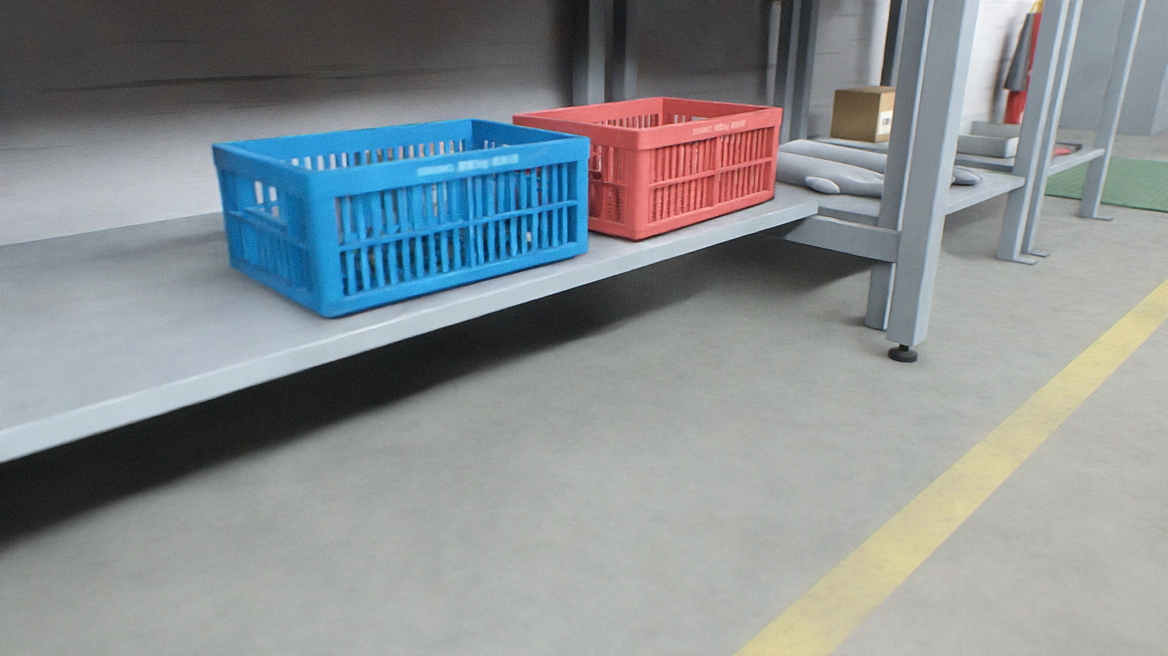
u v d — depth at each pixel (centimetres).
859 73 219.8
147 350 63.8
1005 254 160.4
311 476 85.1
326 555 73.0
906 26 111.2
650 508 80.3
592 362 112.9
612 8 150.8
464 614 66.1
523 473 86.0
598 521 78.2
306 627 64.5
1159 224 188.8
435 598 67.8
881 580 70.4
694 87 173.0
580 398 102.5
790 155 150.5
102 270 82.6
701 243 99.0
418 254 74.0
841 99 195.0
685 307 133.8
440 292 77.3
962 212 198.1
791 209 111.6
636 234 92.6
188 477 84.7
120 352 63.4
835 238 117.2
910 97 113.2
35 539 74.7
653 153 91.9
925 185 105.4
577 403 101.2
